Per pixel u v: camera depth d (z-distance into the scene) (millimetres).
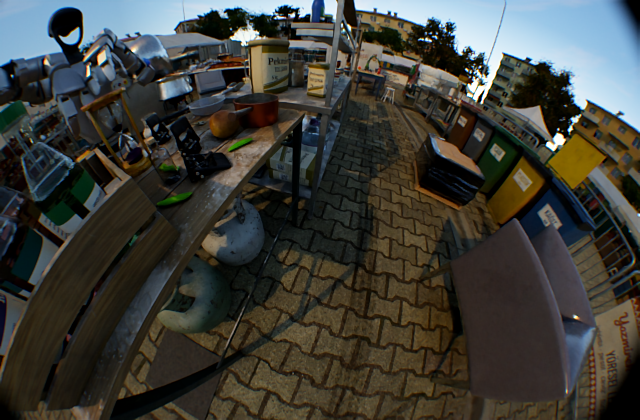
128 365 68
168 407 240
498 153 1202
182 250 183
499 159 1187
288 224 1115
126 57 223
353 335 646
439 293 764
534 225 632
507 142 1049
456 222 1191
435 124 3433
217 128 347
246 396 396
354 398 406
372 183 1483
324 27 372
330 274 886
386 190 1428
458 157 1166
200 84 1478
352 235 1082
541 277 163
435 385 372
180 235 198
